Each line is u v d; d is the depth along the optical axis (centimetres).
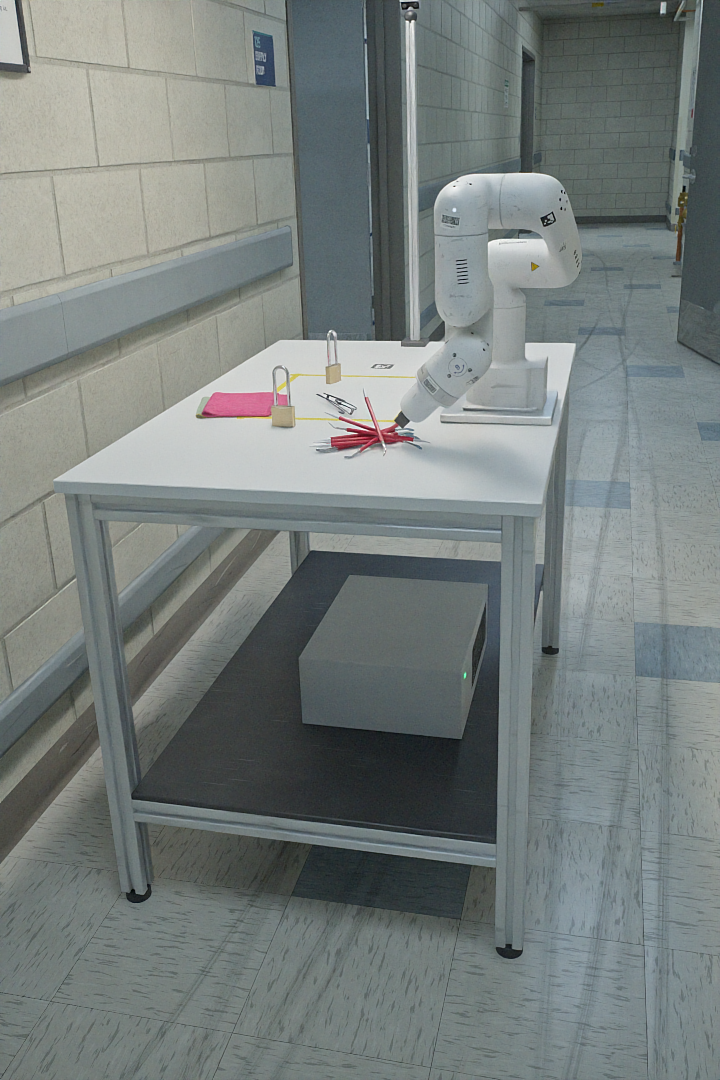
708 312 583.2
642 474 398.0
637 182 1442.9
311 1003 159.6
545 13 1328.2
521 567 142.2
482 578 252.5
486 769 176.5
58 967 168.3
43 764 208.5
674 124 1365.2
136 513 153.5
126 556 241.1
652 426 461.6
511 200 150.5
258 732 190.0
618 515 356.7
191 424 181.6
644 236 1273.2
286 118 340.2
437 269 151.1
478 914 176.6
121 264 231.6
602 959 166.1
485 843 160.0
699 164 588.1
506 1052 149.9
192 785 175.0
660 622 278.5
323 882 185.5
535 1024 154.4
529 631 145.3
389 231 534.9
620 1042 150.8
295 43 507.9
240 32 295.5
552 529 252.3
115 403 231.7
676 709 236.6
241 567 318.9
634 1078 145.0
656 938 170.0
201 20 267.7
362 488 145.3
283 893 183.1
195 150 268.3
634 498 372.5
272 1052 151.2
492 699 198.3
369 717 188.4
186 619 277.9
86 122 212.7
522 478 147.2
